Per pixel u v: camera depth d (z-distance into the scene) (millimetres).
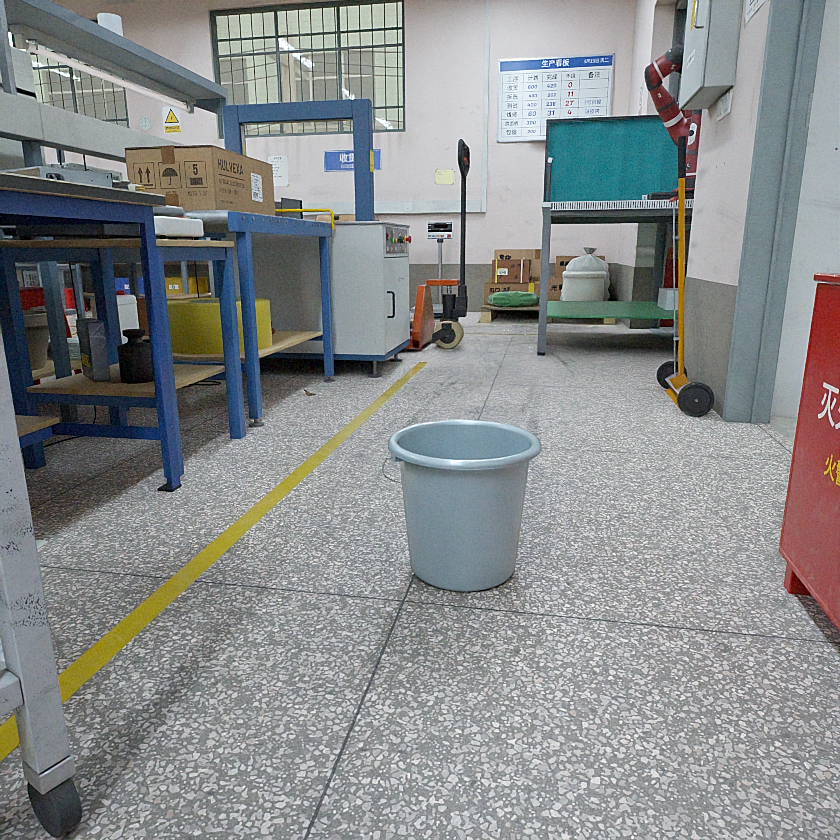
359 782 779
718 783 775
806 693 931
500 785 773
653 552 1366
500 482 1140
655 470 1873
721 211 2595
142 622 1115
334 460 1976
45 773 678
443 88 6247
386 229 3111
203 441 2181
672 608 1153
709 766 800
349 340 3208
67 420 2415
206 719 885
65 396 1832
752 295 2276
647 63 4886
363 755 820
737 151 2407
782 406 2460
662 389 2955
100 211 1401
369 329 3175
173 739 849
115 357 2236
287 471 1880
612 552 1367
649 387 2999
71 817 693
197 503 1644
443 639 1064
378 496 1685
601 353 3989
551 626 1099
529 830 713
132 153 2245
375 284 3115
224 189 2291
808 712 893
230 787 772
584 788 768
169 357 1762
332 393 2906
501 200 6397
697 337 2893
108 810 741
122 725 874
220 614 1141
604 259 5969
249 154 6754
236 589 1225
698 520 1526
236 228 2138
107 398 1808
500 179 6351
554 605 1164
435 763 807
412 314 6482
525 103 6133
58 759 691
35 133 2155
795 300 2363
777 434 2230
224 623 1113
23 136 2111
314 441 2174
